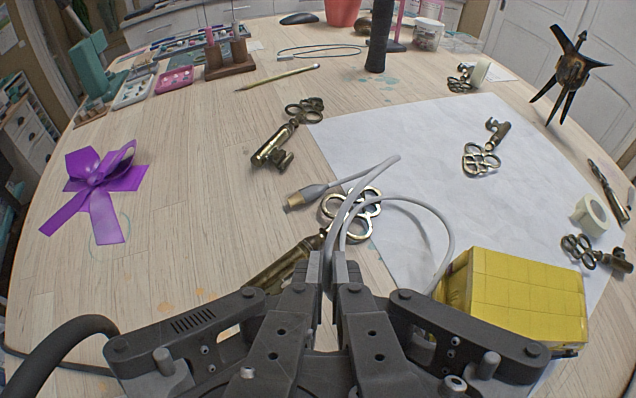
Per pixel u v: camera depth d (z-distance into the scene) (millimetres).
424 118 294
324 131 269
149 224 188
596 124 1050
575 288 93
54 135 1561
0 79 813
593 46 865
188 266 167
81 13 1792
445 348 59
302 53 422
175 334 55
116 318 131
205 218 195
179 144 256
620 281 135
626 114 786
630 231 175
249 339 77
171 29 1181
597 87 956
